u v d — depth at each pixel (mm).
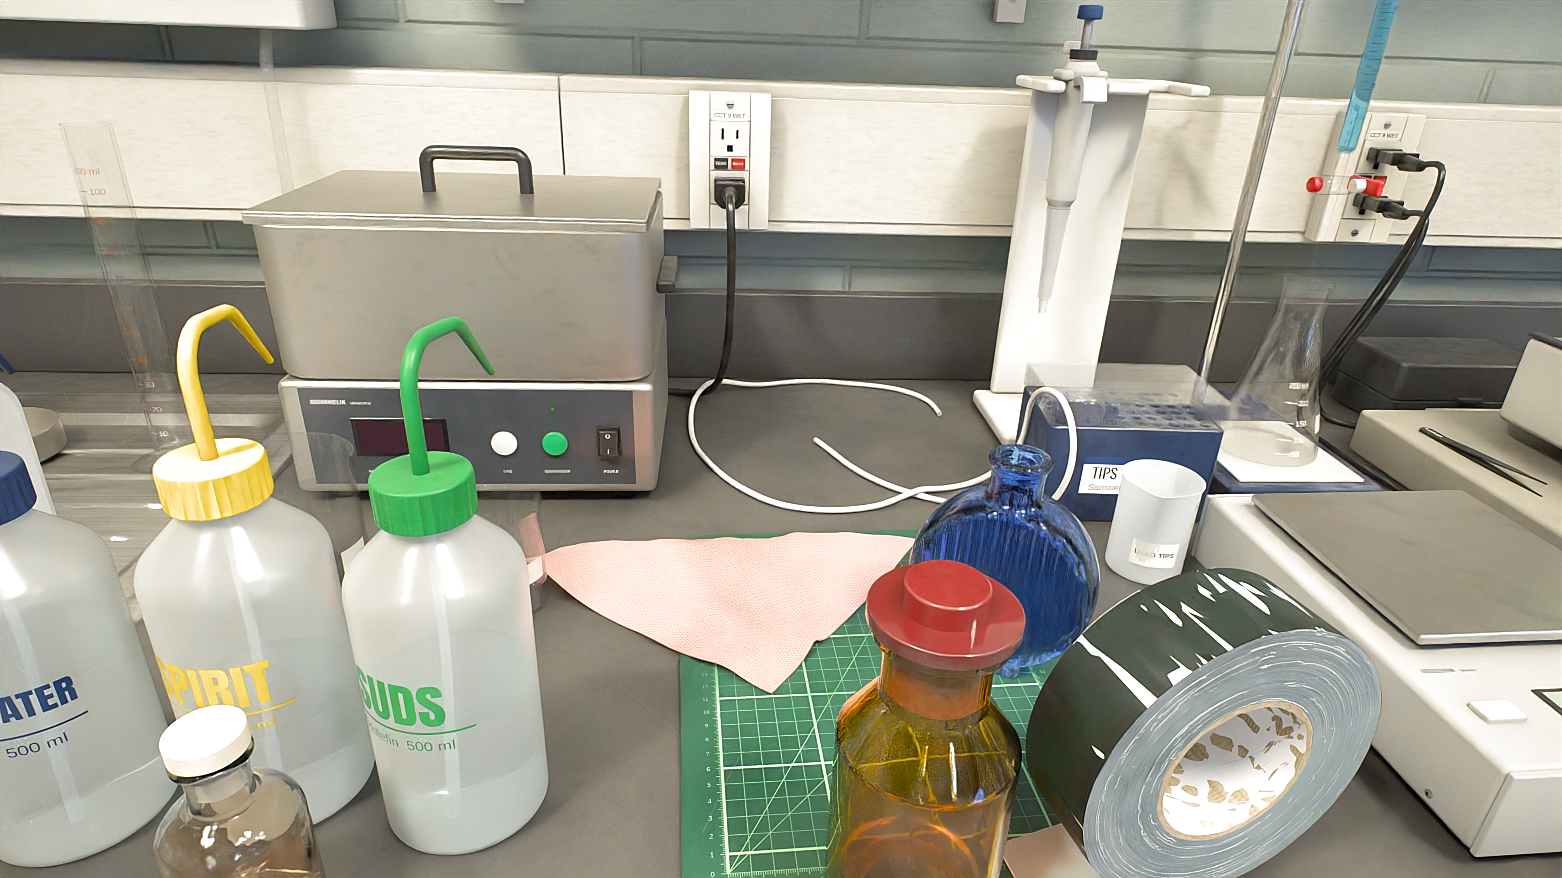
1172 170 834
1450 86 866
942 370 932
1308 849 412
